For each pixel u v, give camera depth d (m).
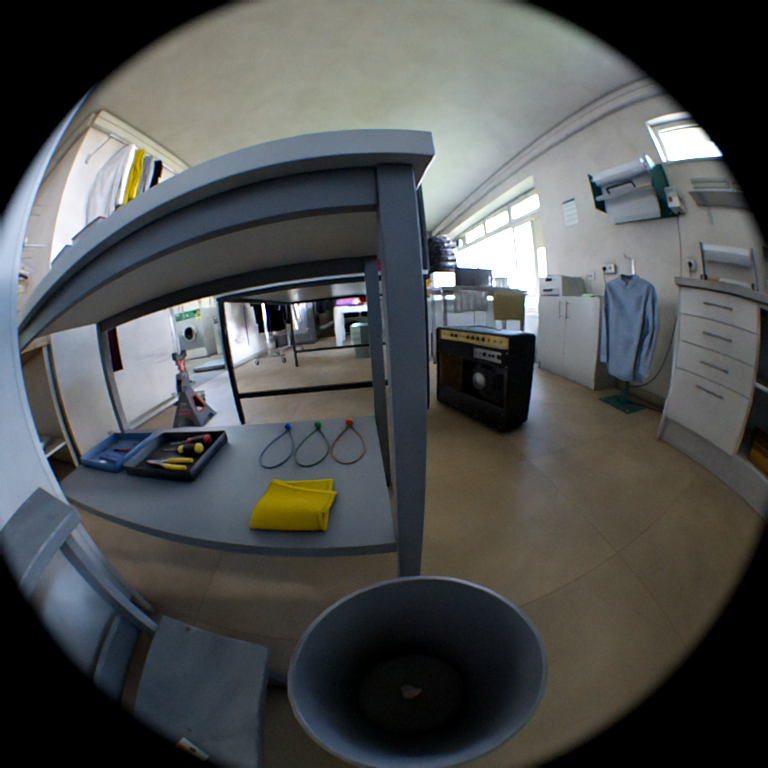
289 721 0.150
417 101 1.357
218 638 0.196
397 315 0.251
